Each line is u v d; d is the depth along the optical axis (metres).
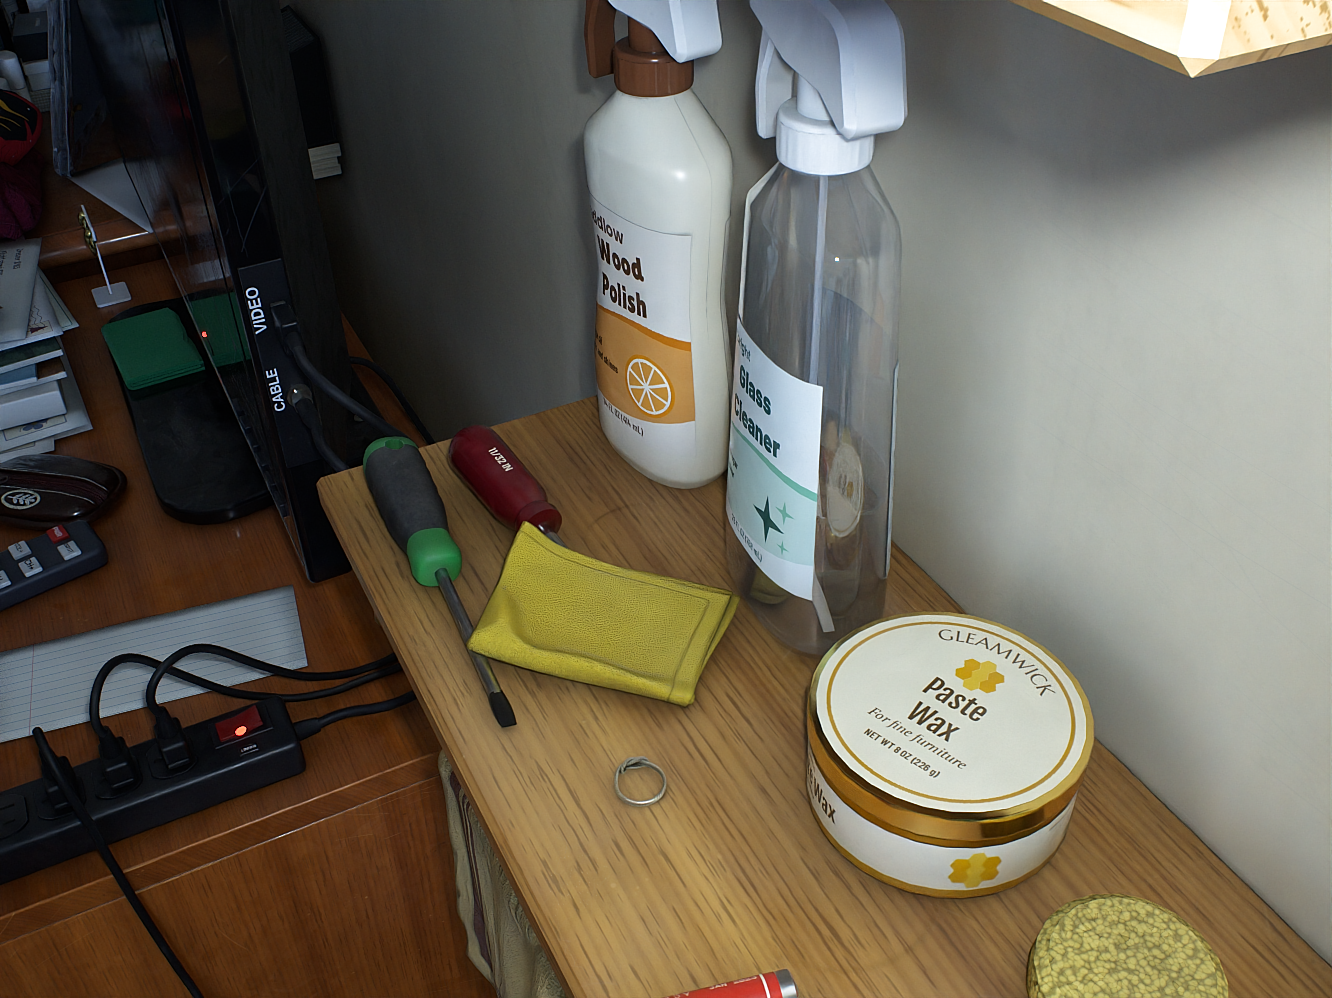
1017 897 0.458
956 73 0.474
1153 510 0.450
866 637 0.494
